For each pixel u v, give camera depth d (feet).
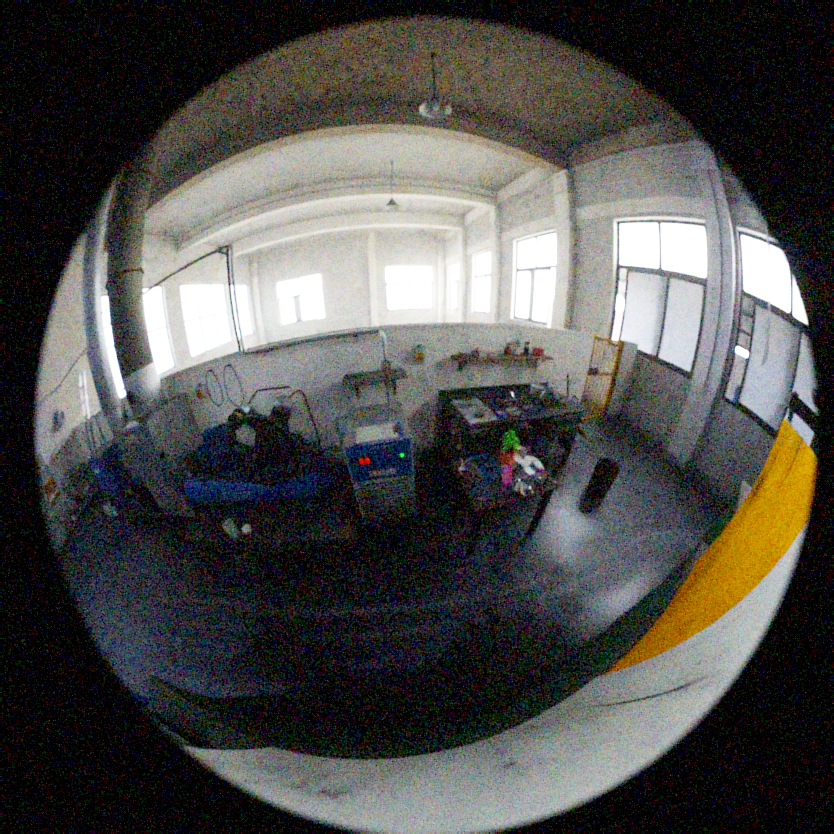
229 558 4.659
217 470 4.639
